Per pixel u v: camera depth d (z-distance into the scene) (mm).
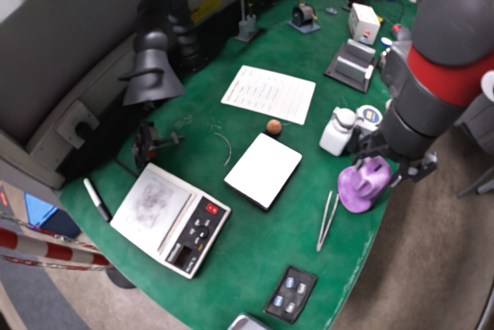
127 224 369
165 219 373
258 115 536
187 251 374
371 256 1076
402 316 910
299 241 412
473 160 1293
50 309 914
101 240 415
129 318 954
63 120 381
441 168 1276
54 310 915
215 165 483
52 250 557
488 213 1100
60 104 401
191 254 375
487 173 922
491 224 1060
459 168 1270
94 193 447
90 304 969
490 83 102
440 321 849
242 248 410
